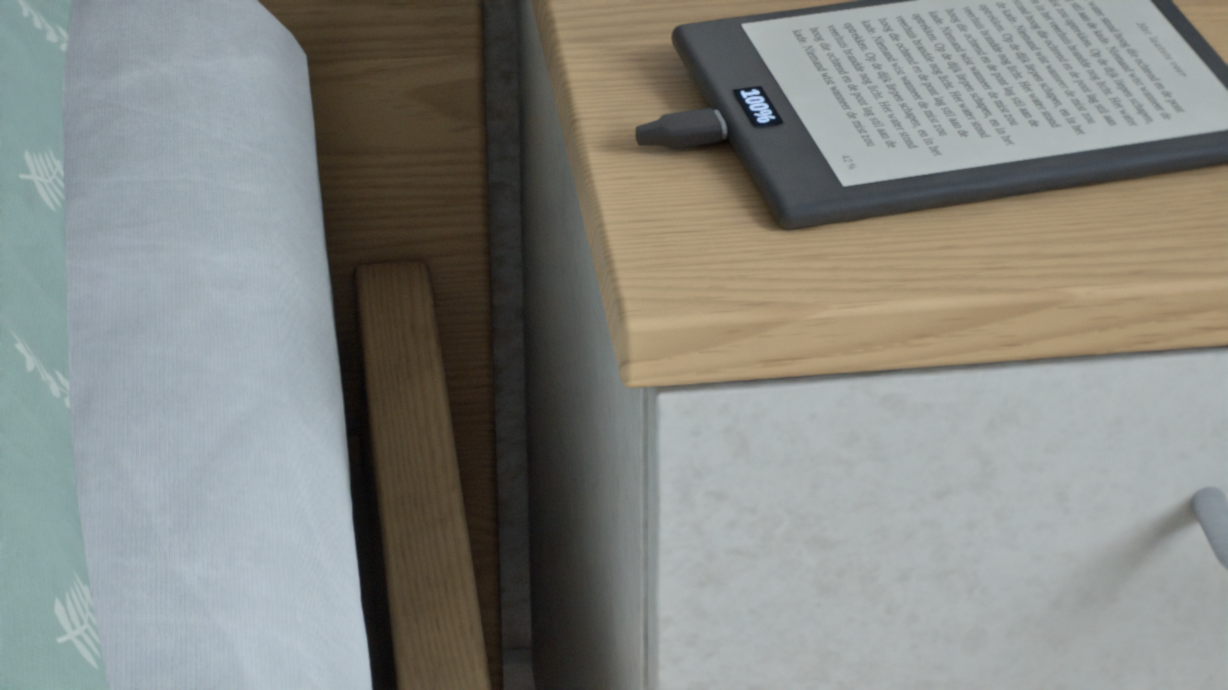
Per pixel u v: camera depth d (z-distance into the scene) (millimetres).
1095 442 886
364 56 1187
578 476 1093
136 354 890
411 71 1192
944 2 974
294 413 886
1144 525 903
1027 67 941
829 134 909
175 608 791
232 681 770
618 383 937
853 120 916
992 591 909
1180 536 907
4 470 716
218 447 854
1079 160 898
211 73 1045
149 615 788
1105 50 949
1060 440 884
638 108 946
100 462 843
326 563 839
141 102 1022
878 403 870
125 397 871
